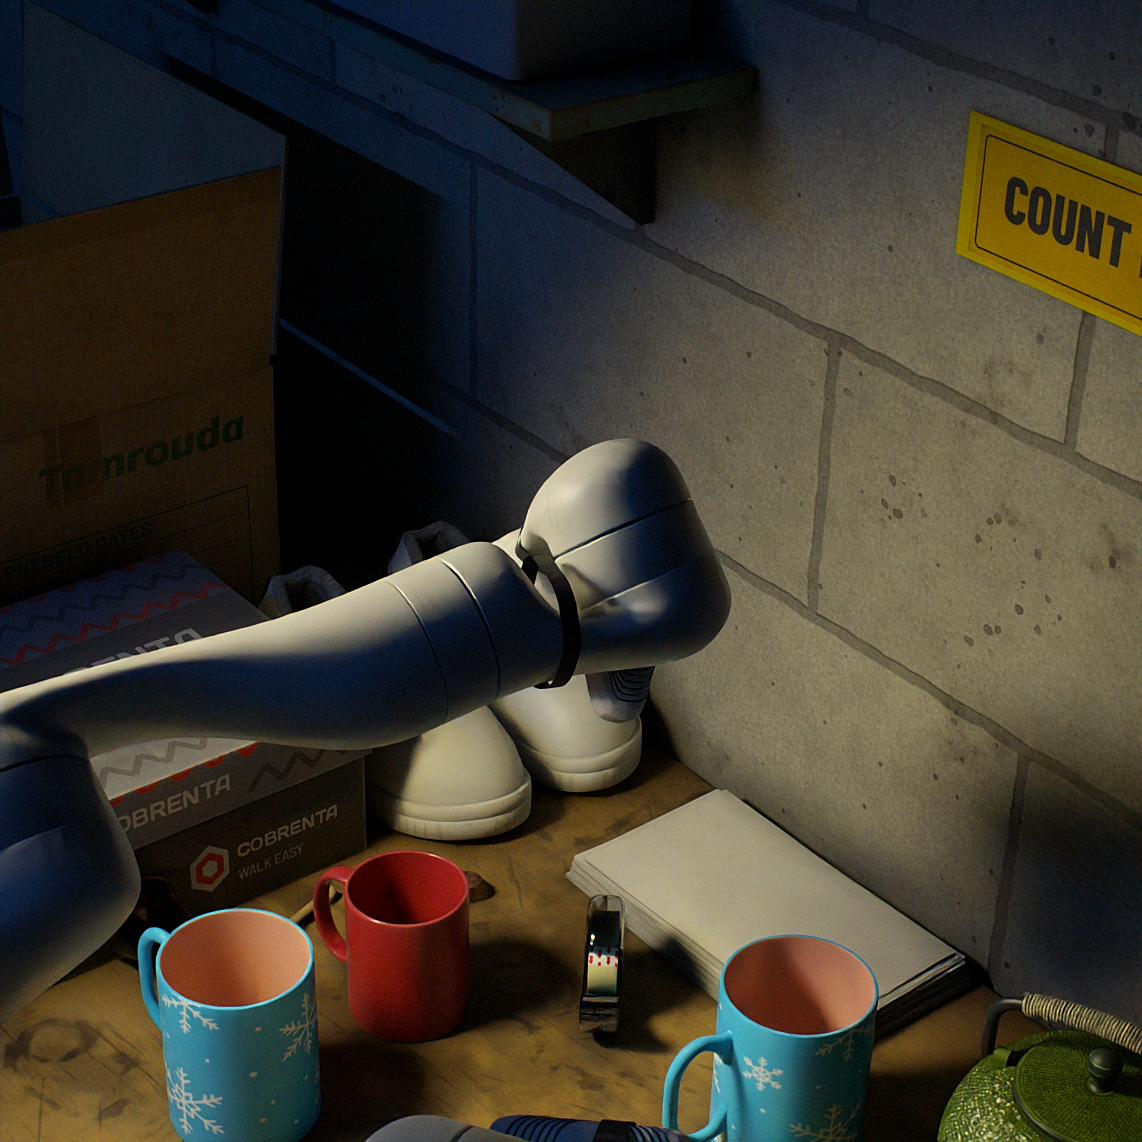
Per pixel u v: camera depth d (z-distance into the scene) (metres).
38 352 1.659
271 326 1.809
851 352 1.506
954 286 1.412
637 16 1.481
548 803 1.742
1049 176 1.319
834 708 1.629
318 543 2.075
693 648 1.058
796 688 1.657
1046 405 1.379
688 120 1.570
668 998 1.552
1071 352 1.350
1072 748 1.446
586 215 1.695
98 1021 1.513
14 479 1.709
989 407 1.418
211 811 1.565
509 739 1.705
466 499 1.948
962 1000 1.558
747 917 1.594
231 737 1.002
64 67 2.007
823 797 1.669
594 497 1.041
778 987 1.441
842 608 1.590
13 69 2.446
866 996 1.402
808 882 1.629
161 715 0.977
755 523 1.640
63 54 2.004
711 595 1.051
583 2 1.448
